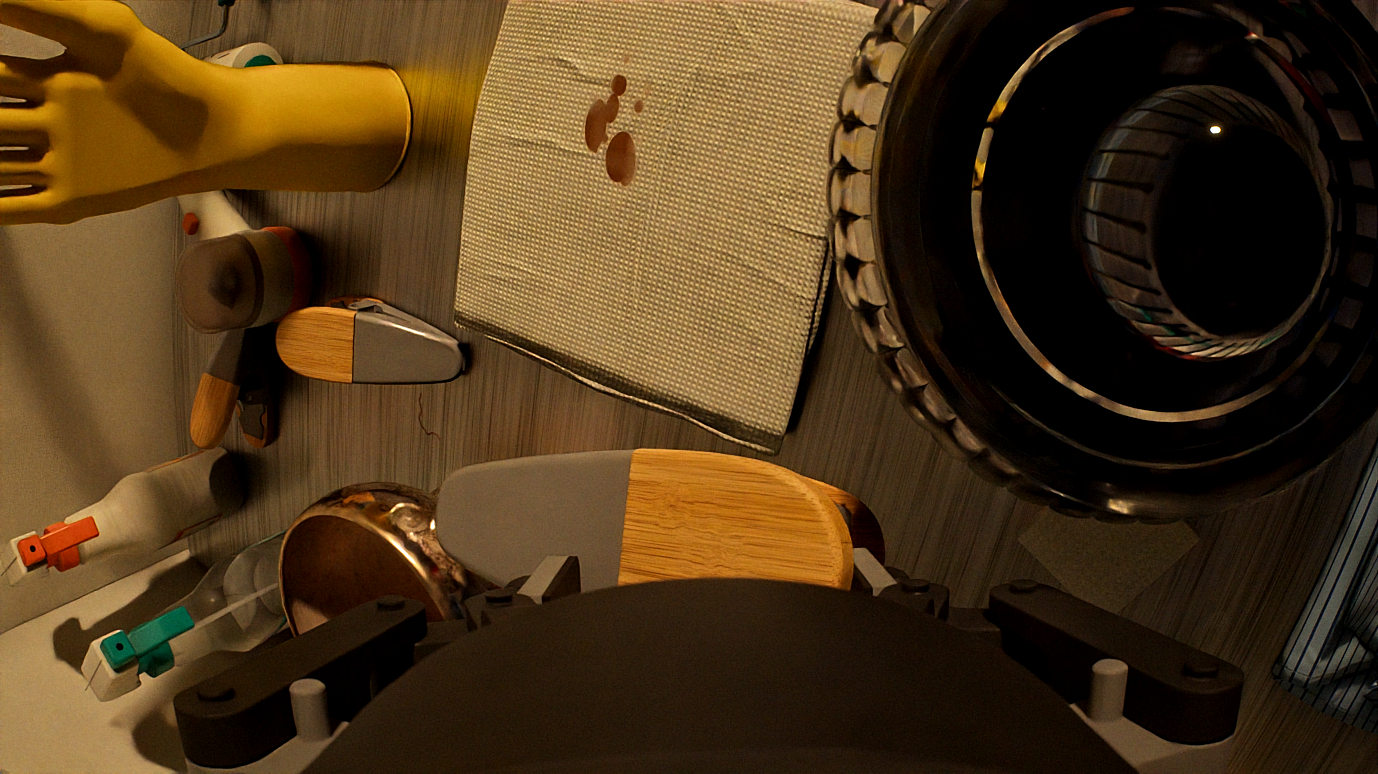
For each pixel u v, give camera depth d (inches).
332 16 18.11
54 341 20.21
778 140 13.65
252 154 14.50
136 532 20.28
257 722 3.46
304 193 19.63
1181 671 3.44
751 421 14.97
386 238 18.69
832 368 14.91
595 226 15.46
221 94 13.52
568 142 15.25
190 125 13.18
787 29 13.11
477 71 16.67
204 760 3.23
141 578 24.77
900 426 14.60
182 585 25.16
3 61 9.43
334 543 18.29
